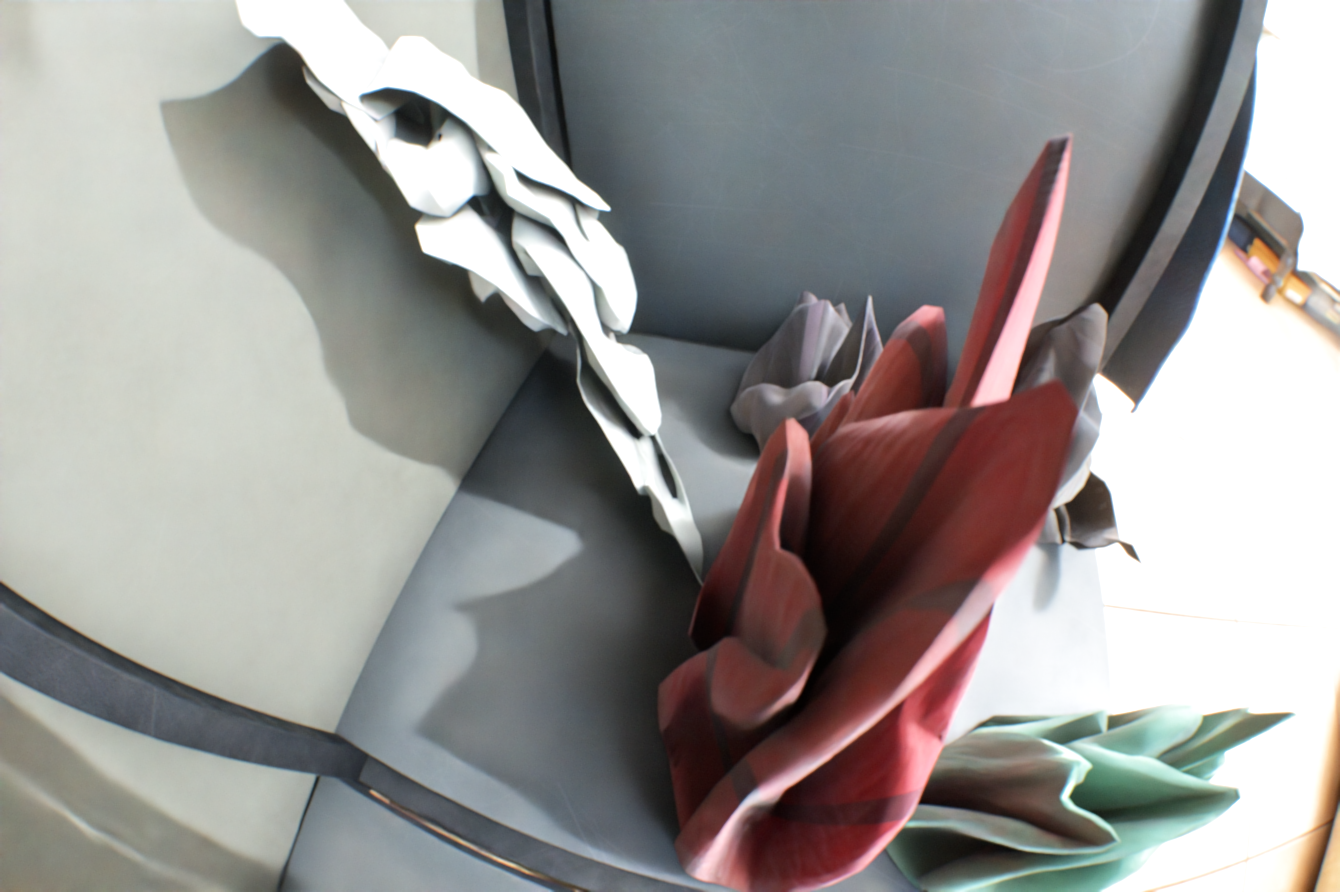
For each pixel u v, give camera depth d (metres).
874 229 0.351
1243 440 0.538
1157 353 0.299
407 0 0.175
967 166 0.285
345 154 0.187
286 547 0.206
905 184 0.313
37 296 0.064
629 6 0.258
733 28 0.258
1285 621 0.333
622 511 0.352
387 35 0.176
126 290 0.101
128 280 0.101
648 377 0.346
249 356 0.168
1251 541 0.420
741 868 0.205
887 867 0.200
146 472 0.123
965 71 0.234
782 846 0.198
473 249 0.174
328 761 0.215
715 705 0.170
